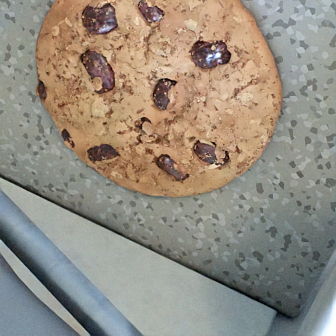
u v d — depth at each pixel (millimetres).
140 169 279
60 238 296
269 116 253
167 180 276
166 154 271
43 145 304
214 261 301
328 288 187
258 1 245
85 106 273
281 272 292
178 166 269
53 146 303
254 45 243
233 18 241
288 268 290
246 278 300
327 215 273
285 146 266
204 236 297
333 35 241
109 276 287
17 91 296
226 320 285
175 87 255
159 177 276
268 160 271
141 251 303
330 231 276
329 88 250
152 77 257
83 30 258
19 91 296
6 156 314
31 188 318
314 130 259
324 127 257
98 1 252
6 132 308
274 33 248
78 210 314
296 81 253
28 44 284
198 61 247
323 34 242
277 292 298
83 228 304
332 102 252
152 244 309
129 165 279
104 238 303
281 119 262
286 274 292
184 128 262
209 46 244
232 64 246
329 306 182
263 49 245
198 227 296
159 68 254
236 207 286
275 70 249
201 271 306
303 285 292
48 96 279
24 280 274
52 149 304
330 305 181
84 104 273
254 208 283
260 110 251
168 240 305
